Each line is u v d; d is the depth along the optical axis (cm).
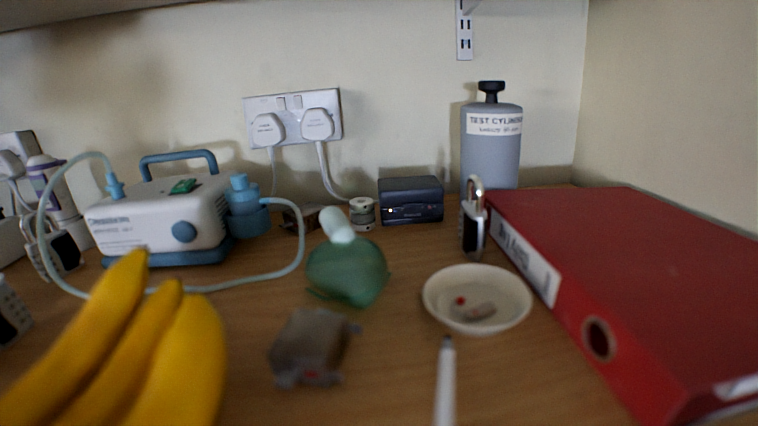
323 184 53.5
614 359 17.1
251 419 17.4
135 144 46.2
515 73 49.8
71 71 40.2
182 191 33.8
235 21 41.4
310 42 44.2
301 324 22.2
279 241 41.3
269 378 20.6
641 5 36.8
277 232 44.0
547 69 50.1
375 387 19.7
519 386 18.7
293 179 52.5
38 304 28.4
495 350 21.9
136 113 44.3
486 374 20.0
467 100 50.8
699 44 30.6
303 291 30.7
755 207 27.3
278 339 20.8
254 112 44.3
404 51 46.5
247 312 27.6
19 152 40.8
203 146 48.1
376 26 44.4
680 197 36.1
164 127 45.9
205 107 45.7
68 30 38.0
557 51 49.0
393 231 42.4
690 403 15.4
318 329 21.7
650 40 36.7
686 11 31.2
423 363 21.5
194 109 45.6
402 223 43.7
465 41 45.6
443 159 54.5
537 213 33.5
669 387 13.1
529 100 52.0
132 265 19.3
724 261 22.3
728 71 28.1
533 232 29.1
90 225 31.7
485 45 47.4
